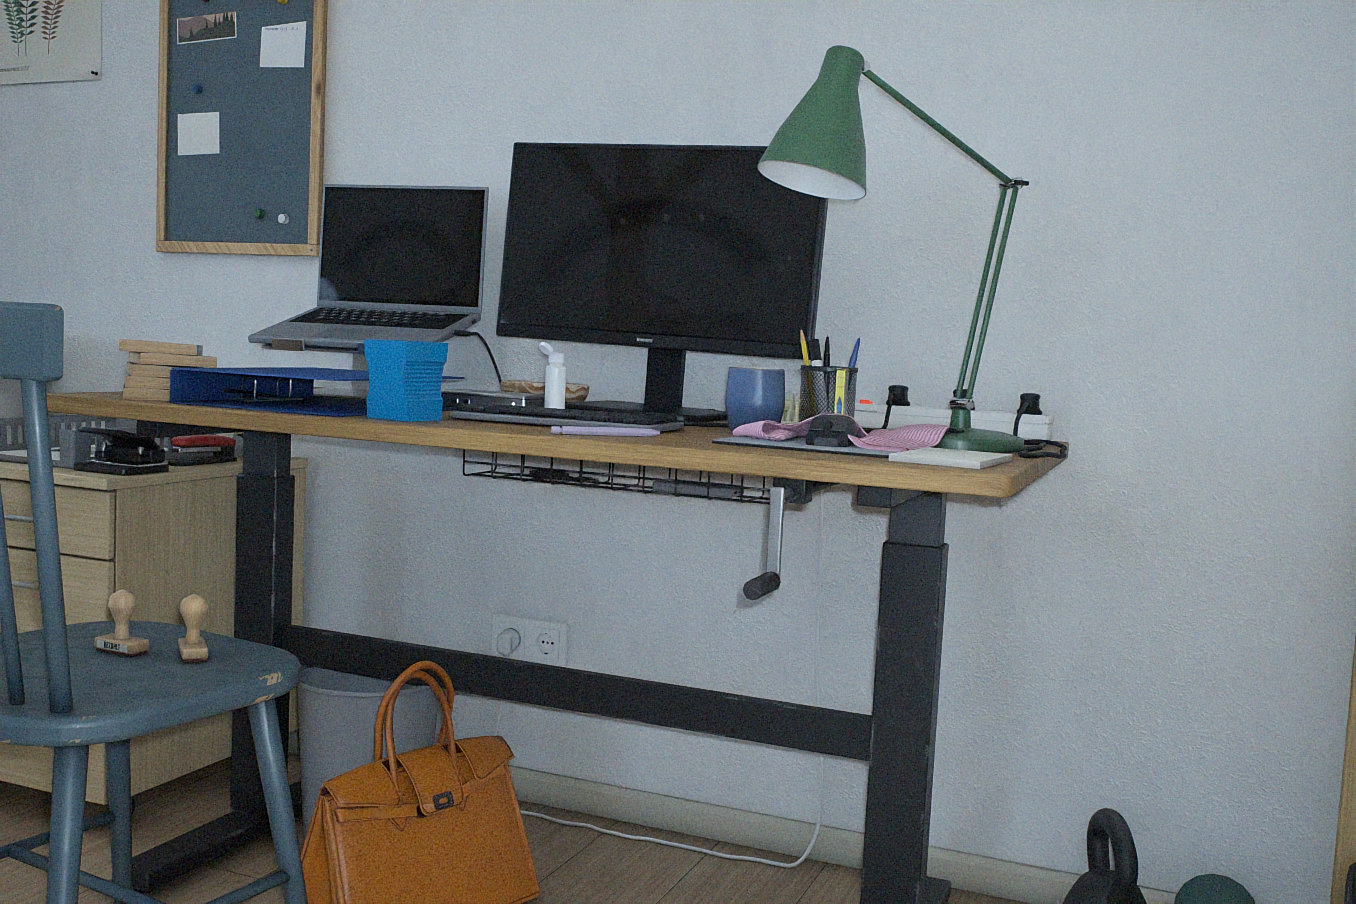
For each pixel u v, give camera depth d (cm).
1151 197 194.8
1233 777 195.3
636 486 219.0
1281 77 187.3
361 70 245.7
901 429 174.6
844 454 152.9
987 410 205.7
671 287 202.4
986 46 202.5
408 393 170.8
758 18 216.0
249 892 155.1
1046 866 206.5
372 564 251.4
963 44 203.8
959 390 176.4
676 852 219.8
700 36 220.0
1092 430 199.9
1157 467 196.7
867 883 177.1
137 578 213.8
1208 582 195.0
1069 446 201.4
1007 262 203.2
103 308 273.0
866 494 149.4
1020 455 162.3
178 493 220.9
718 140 219.9
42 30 274.4
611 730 234.1
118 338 272.0
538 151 211.3
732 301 198.6
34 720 131.6
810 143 155.1
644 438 162.5
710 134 220.3
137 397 186.7
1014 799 207.7
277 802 159.0
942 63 205.2
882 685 174.7
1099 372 199.0
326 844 175.4
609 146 206.6
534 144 211.7
